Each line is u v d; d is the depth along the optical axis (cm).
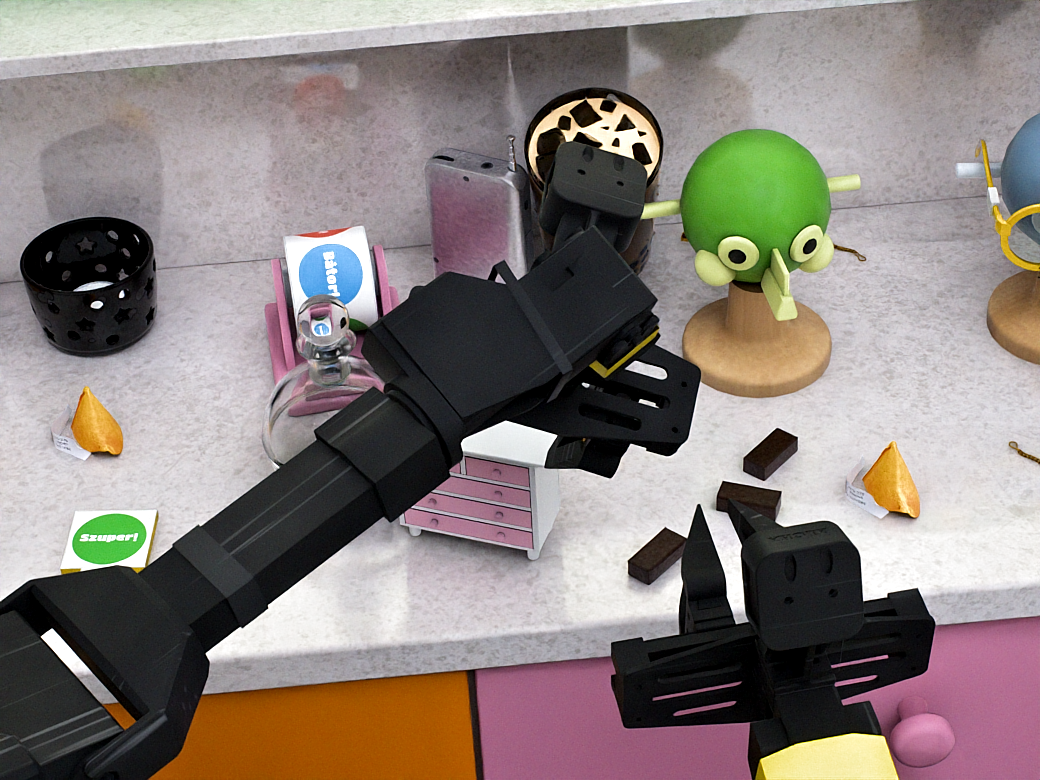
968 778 134.9
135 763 84.4
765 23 142.6
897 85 146.4
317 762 129.3
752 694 101.4
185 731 86.0
